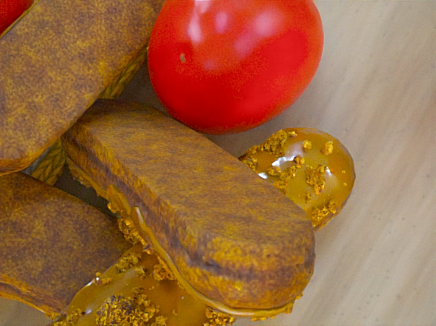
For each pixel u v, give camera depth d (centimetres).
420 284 32.4
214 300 22.3
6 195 30.2
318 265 32.7
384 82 35.6
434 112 35.0
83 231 30.2
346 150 32.5
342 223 33.3
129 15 32.0
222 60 29.1
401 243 33.0
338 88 35.5
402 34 36.4
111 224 30.6
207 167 26.9
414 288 32.3
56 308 29.5
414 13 36.8
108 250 30.1
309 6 31.8
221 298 22.1
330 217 31.5
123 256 28.1
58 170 33.8
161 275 26.8
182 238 22.8
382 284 32.4
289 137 31.6
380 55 36.0
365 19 36.7
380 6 36.9
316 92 35.4
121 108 32.9
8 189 30.3
